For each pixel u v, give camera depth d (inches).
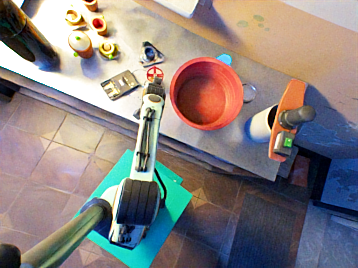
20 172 61.50
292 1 26.70
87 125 65.39
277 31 31.09
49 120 64.21
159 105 18.22
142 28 35.57
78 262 60.42
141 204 12.49
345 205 60.72
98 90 33.19
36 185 61.52
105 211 26.48
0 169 61.05
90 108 46.91
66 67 33.03
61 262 14.83
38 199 61.13
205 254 65.02
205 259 64.84
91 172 63.71
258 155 35.33
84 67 33.39
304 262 68.78
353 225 64.59
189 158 64.47
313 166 73.64
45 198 61.36
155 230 34.39
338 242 71.06
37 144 62.95
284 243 68.60
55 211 61.24
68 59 33.24
